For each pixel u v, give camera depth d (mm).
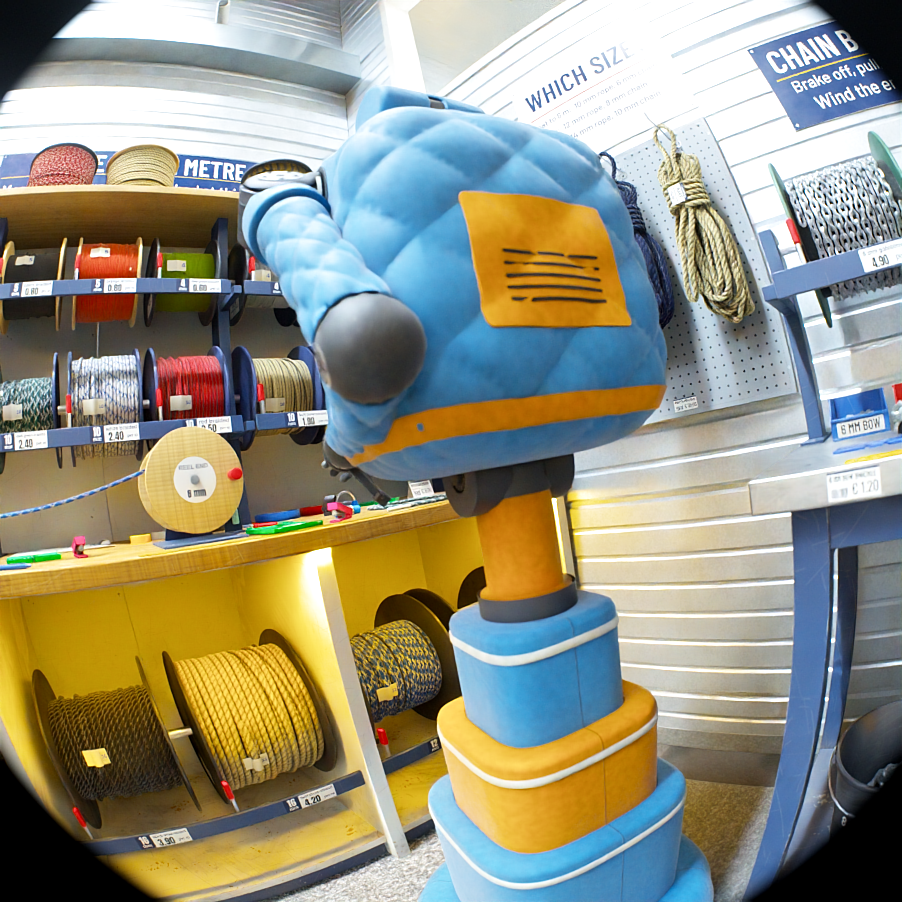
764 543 1057
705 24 939
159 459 861
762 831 672
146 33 1398
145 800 969
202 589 1403
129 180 1145
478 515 625
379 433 493
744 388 1060
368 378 394
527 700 526
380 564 1848
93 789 630
